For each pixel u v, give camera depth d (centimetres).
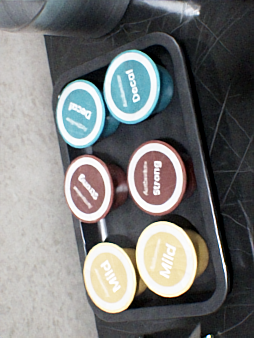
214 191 45.0
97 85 51.1
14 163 52.1
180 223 46.6
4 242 49.6
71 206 49.5
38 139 54.6
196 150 43.2
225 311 44.9
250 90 42.8
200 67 45.3
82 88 48.2
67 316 53.0
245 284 43.7
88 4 45.8
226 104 44.0
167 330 48.3
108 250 47.2
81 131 48.5
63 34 48.3
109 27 49.6
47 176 54.5
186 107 43.5
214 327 45.5
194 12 45.4
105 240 51.4
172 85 46.0
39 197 53.3
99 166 47.4
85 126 48.2
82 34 49.2
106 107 47.9
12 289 49.3
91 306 50.2
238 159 43.6
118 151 50.2
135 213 49.4
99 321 52.8
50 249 53.1
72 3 44.7
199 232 45.6
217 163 44.7
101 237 51.4
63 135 49.7
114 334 51.8
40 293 51.3
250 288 43.5
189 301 44.6
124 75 45.5
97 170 47.6
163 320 48.5
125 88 45.4
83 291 54.9
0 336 47.6
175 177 43.0
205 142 45.3
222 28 43.9
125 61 45.3
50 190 54.4
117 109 46.0
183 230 44.3
